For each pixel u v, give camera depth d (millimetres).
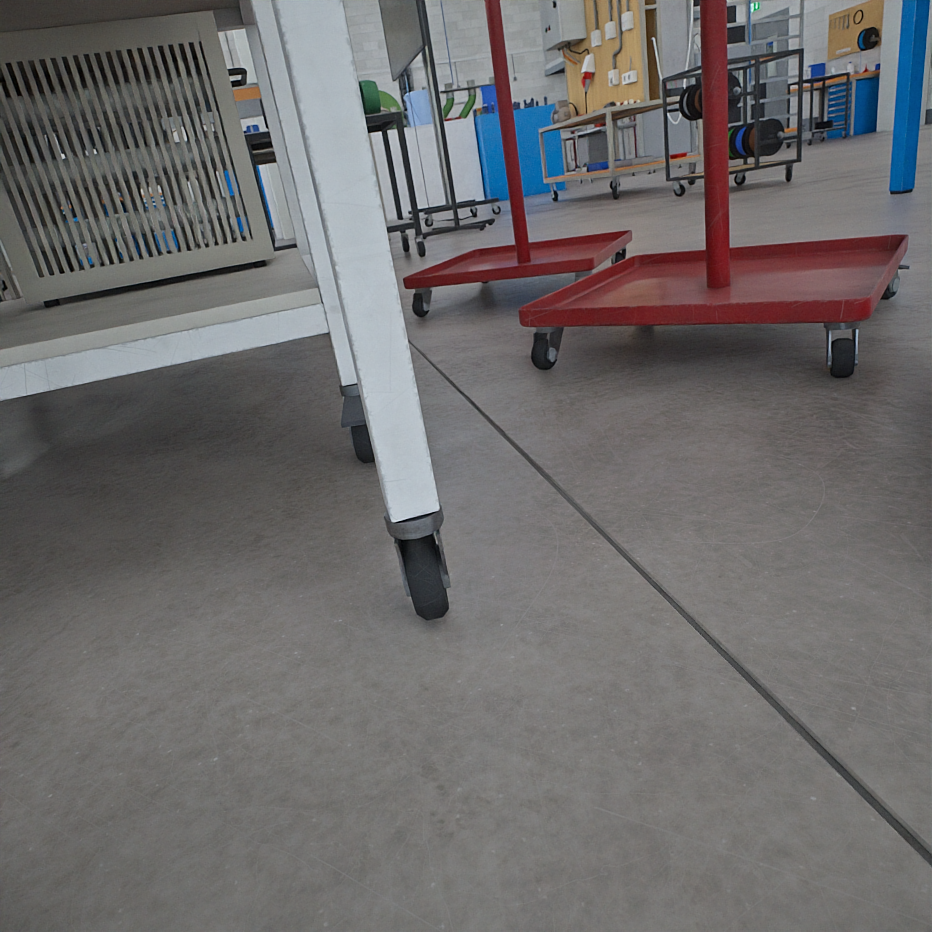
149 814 395
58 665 552
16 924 344
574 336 1306
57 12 1311
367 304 412
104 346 750
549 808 356
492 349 1315
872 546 523
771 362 972
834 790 339
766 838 322
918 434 687
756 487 639
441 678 463
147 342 759
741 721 388
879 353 934
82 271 1157
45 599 661
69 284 1157
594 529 615
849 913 286
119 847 377
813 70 11400
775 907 293
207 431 1108
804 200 2917
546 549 596
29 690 527
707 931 288
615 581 535
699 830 331
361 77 17906
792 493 618
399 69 5827
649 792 355
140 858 368
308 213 757
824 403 801
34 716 496
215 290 960
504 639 491
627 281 1313
